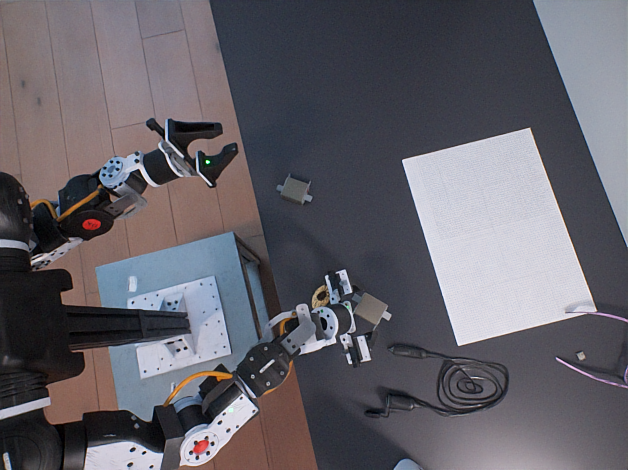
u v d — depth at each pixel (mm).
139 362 1222
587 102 974
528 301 948
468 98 1035
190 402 670
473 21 1071
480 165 1005
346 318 761
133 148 1851
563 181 994
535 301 948
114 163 739
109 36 1946
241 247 1367
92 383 1684
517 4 1076
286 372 652
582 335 934
